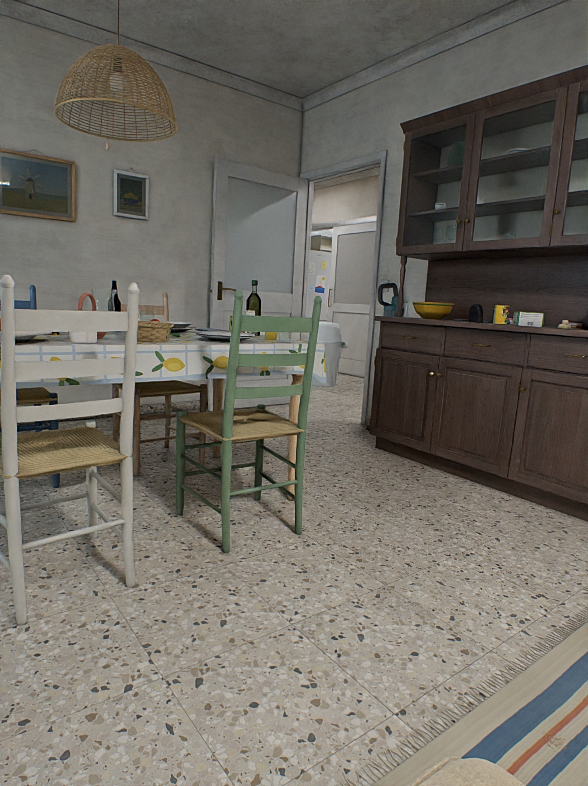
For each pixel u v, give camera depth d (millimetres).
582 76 2246
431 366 2908
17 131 3166
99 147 3475
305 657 1323
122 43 3418
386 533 2093
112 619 1435
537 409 2419
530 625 1503
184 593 1587
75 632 1369
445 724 1121
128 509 1570
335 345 5789
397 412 3143
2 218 3206
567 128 2311
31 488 2366
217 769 983
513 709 1163
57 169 3336
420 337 2985
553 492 2378
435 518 2270
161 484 2514
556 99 2340
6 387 1256
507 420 2548
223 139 4010
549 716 1145
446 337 2838
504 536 2115
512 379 2511
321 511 2287
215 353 1936
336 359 5863
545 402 2385
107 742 1028
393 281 3709
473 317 2729
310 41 3337
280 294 4451
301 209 4429
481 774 348
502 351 2568
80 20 3185
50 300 3465
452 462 2895
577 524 2272
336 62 3614
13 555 1356
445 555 1925
